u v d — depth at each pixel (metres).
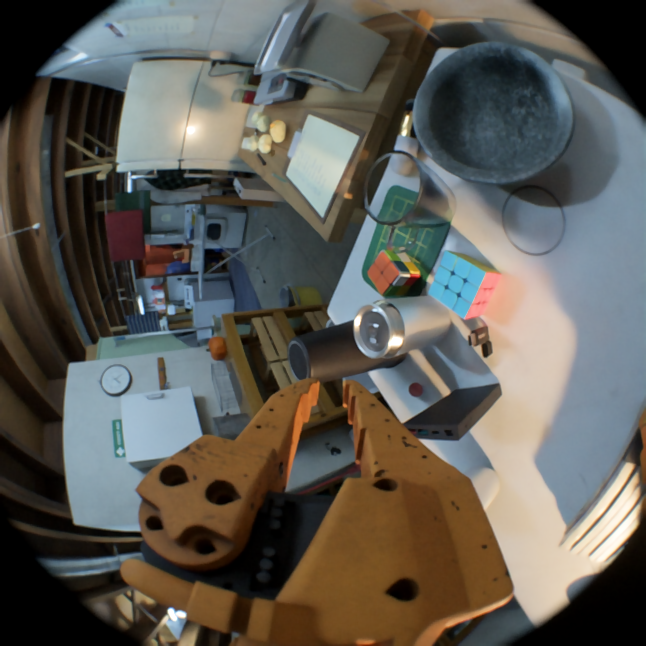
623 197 0.083
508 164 0.184
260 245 3.440
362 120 0.379
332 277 2.016
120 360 1.364
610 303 0.123
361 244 0.440
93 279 1.816
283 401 0.083
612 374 0.119
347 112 0.408
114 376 1.236
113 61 0.393
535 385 0.205
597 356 0.138
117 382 1.220
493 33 0.145
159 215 3.720
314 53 0.266
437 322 0.281
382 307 0.257
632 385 0.093
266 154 0.802
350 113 0.402
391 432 0.066
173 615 0.555
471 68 0.147
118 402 1.156
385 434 0.066
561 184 0.147
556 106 0.091
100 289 2.260
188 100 0.845
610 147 0.073
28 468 0.396
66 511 0.451
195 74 0.739
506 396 0.238
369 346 0.274
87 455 0.807
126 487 0.819
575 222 0.146
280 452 0.058
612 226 0.106
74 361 1.459
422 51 0.275
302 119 0.555
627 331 0.104
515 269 0.220
